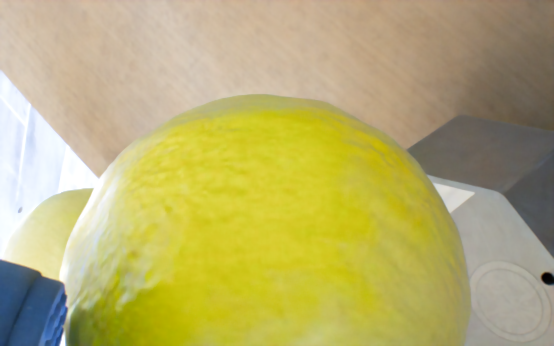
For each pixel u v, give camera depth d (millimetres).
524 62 208
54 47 364
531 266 200
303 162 98
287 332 86
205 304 87
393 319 91
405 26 230
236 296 87
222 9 279
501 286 210
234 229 91
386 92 244
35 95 392
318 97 263
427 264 98
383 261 92
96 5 329
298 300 87
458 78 224
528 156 168
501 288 211
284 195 94
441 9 219
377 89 245
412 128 242
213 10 282
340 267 89
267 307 87
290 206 93
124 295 94
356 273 89
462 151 176
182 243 91
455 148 178
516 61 209
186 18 294
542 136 178
